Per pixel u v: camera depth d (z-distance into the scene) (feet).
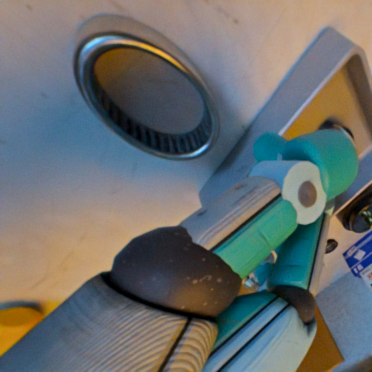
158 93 0.331
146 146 0.321
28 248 0.415
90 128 0.325
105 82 0.296
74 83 0.284
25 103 0.277
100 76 0.290
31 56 0.253
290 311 0.167
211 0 0.284
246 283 0.630
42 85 0.273
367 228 0.891
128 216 0.461
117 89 0.307
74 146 0.332
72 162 0.346
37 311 0.502
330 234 0.979
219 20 0.302
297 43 0.365
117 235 0.483
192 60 0.320
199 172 0.460
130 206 0.446
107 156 0.362
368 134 0.594
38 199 0.363
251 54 0.348
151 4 0.264
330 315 1.593
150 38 0.247
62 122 0.306
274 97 0.400
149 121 0.352
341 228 0.984
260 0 0.306
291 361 0.166
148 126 0.357
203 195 0.470
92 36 0.223
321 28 0.365
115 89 0.306
